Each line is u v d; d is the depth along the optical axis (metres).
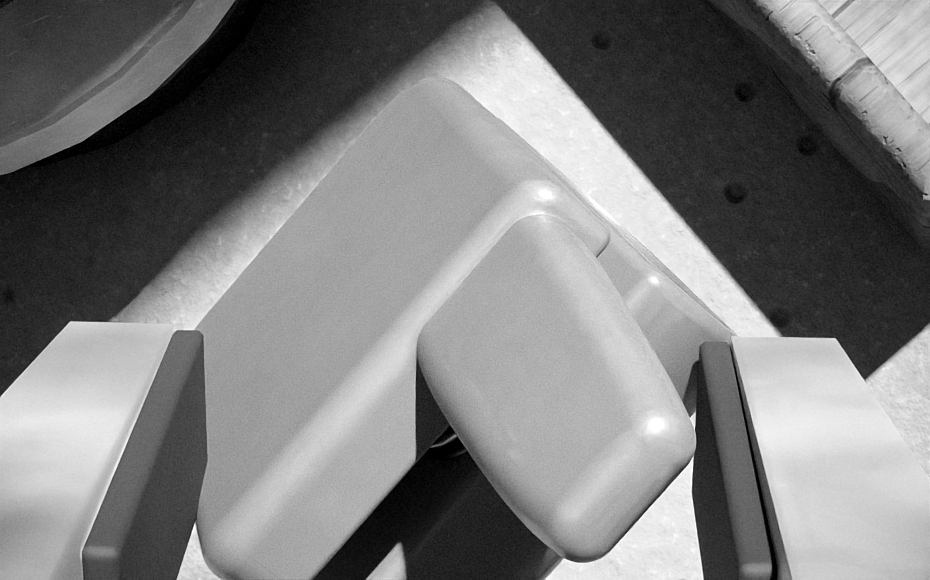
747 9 0.378
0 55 0.385
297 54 0.436
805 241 0.411
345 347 0.140
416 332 0.135
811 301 0.409
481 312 0.130
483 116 0.152
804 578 0.107
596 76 0.423
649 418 0.113
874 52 0.405
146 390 0.134
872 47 0.405
